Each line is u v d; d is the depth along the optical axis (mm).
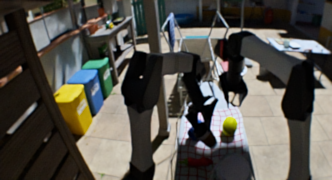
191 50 2584
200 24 5988
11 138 389
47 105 545
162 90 1712
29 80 466
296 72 329
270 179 1369
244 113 2149
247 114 2126
